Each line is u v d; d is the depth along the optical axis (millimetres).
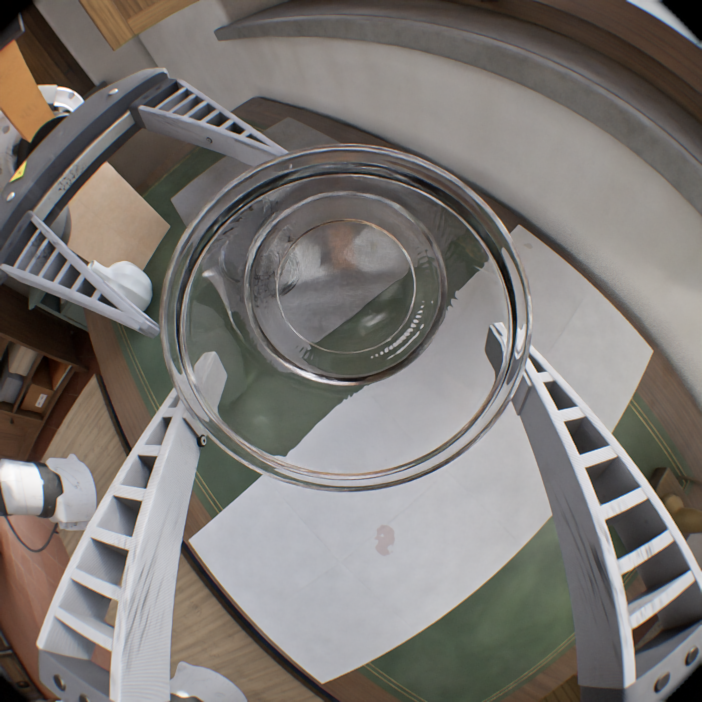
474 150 387
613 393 310
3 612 1050
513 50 182
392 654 267
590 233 324
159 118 110
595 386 319
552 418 62
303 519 344
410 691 238
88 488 483
